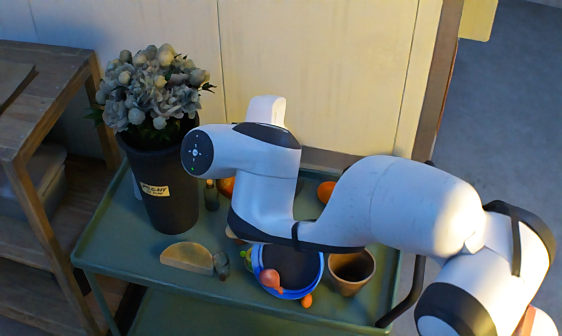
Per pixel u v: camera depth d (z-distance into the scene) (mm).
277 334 1973
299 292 1390
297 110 1604
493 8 1325
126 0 1474
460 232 642
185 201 1456
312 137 1661
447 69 1387
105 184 1880
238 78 1574
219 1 1414
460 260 657
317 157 1708
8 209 1736
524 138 2937
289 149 886
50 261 1615
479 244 654
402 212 665
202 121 1723
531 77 3298
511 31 3632
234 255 1496
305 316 1343
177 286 1394
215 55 1537
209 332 1976
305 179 1675
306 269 1386
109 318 1672
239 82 1583
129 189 1646
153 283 1407
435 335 623
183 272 1459
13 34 1653
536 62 3405
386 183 690
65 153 1754
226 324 1998
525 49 3496
